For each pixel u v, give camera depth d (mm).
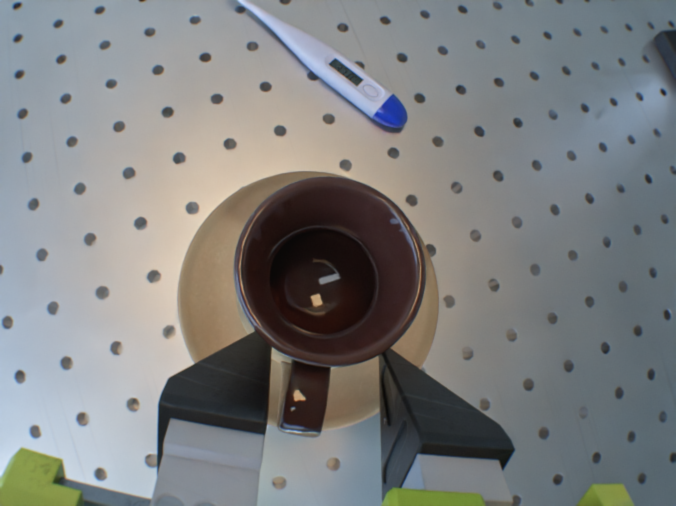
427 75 271
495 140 269
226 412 118
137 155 238
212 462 113
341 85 252
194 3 261
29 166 228
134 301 223
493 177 274
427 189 256
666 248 273
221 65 255
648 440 245
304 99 257
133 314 222
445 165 261
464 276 249
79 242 225
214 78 253
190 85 250
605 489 123
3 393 204
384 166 255
